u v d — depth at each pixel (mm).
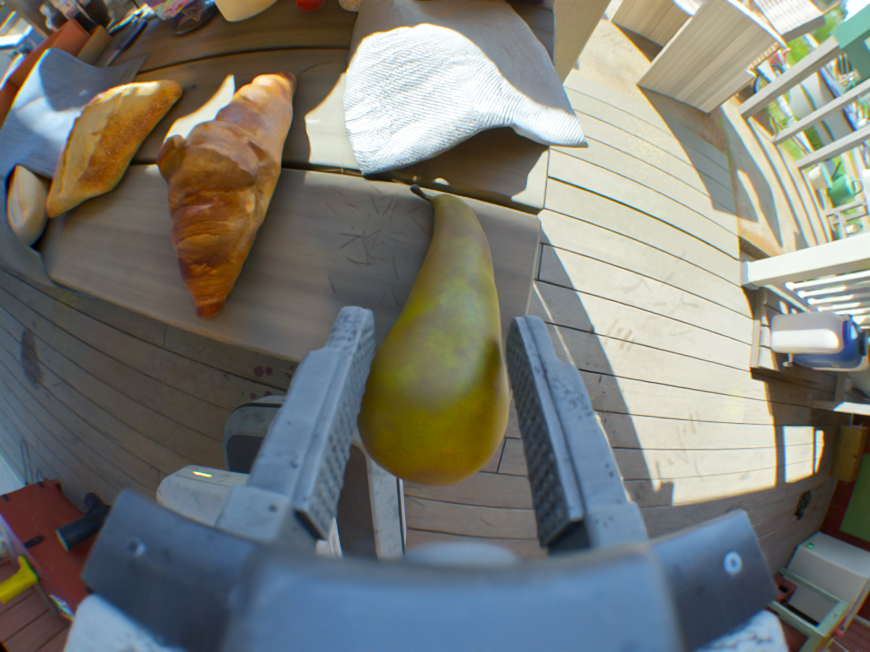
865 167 1522
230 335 152
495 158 168
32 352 759
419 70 144
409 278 160
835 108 552
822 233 1131
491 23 166
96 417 792
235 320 153
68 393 780
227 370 860
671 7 817
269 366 871
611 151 991
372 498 606
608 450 61
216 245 121
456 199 148
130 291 148
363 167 159
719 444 952
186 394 842
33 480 683
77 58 123
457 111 144
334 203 160
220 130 110
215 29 164
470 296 117
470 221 138
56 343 787
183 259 119
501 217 165
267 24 167
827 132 950
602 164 983
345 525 596
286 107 138
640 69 1056
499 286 163
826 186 1038
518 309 163
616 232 974
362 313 103
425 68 143
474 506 882
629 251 969
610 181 980
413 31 136
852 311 730
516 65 168
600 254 960
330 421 66
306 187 160
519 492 892
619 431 926
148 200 152
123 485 782
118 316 834
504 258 164
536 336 96
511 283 163
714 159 1045
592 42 1046
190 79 160
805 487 995
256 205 138
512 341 107
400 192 163
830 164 1210
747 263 968
